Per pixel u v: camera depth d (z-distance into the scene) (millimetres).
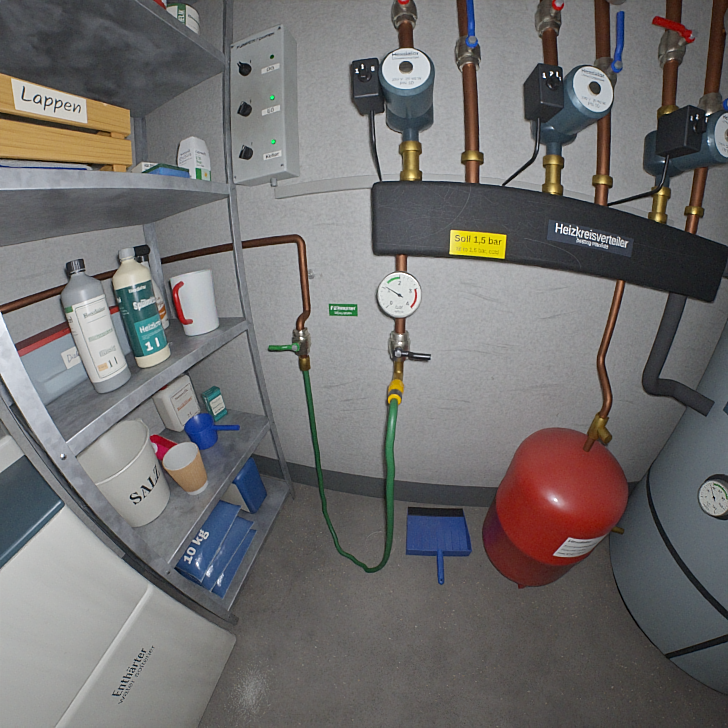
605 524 380
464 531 865
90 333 300
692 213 267
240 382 924
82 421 270
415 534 879
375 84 271
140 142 506
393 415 480
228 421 832
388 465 487
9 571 109
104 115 209
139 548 322
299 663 479
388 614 621
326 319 738
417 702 378
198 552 525
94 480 419
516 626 516
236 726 301
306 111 492
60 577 162
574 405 676
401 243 426
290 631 566
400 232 418
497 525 631
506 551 579
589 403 660
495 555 625
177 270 772
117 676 178
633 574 435
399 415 830
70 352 348
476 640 509
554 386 668
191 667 327
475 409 761
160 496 490
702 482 313
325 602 660
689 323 453
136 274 367
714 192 287
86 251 485
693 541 290
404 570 756
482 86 387
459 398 757
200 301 560
